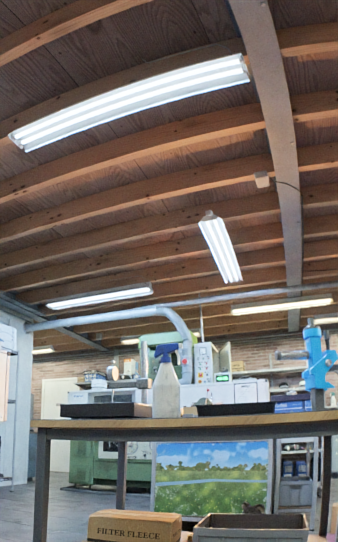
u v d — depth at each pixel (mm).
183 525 3054
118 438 1315
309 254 3775
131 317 5567
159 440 1231
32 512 3741
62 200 3641
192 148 2710
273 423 1010
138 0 1379
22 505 4133
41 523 1412
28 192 3223
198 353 5281
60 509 3958
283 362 6502
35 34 1685
